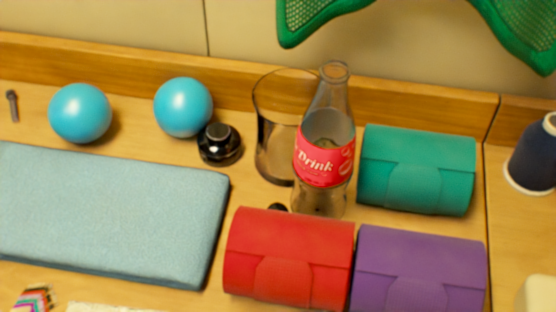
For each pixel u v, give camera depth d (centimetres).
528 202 66.7
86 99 67.1
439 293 52.5
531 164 64.3
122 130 72.6
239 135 69.3
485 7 53.1
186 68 70.4
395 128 63.7
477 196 67.1
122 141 71.5
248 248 54.3
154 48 71.4
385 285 53.1
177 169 66.5
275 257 53.9
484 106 67.2
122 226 61.6
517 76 65.5
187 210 63.0
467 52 64.2
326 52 67.4
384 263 53.3
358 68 68.4
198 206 63.4
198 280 58.8
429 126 71.0
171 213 62.7
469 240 55.9
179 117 67.2
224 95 72.9
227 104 74.0
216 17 66.3
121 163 66.8
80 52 71.4
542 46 55.3
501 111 67.3
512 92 67.3
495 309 58.8
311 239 54.5
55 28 71.6
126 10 67.7
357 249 56.3
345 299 54.6
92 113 67.1
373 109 70.4
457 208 61.7
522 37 54.0
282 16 56.8
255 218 56.0
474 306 52.5
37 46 71.8
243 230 55.0
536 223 65.0
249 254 54.3
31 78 76.4
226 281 55.1
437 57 65.4
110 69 72.7
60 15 69.9
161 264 59.1
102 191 64.2
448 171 60.4
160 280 59.9
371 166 61.1
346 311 58.5
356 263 53.5
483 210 66.0
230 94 72.5
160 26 68.6
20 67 75.2
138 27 69.3
